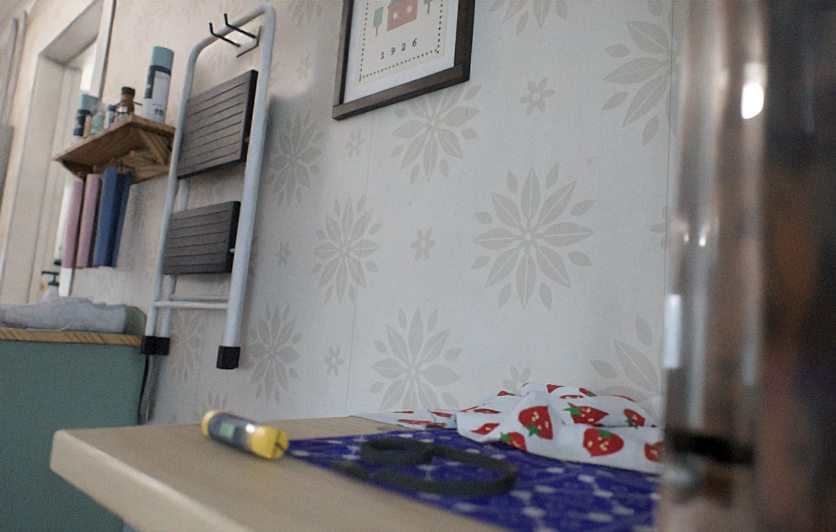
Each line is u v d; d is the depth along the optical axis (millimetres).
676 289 184
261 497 257
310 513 240
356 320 1029
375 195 1042
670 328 184
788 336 151
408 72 1017
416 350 922
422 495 277
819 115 162
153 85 1619
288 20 1337
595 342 721
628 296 700
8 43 3345
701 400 167
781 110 159
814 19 166
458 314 874
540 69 836
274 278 1225
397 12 1061
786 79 161
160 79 1626
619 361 697
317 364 1086
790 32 163
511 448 422
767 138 157
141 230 1748
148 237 1705
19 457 1352
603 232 734
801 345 152
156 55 1630
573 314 746
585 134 772
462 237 890
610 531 245
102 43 2236
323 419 495
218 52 1563
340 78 1134
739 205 162
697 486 156
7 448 1337
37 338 1373
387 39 1069
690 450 158
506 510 264
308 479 294
